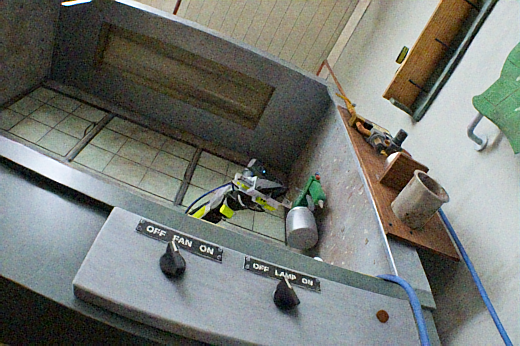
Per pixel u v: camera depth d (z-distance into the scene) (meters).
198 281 0.369
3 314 0.683
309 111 1.677
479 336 0.586
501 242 0.637
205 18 2.451
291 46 2.573
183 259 0.377
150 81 1.702
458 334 0.644
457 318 0.671
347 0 2.320
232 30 2.509
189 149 1.663
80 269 0.306
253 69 1.558
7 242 0.304
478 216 0.741
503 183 0.690
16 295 0.606
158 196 1.281
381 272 0.740
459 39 1.013
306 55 2.613
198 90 1.682
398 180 0.825
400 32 1.575
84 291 0.294
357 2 2.323
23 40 1.177
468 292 0.675
